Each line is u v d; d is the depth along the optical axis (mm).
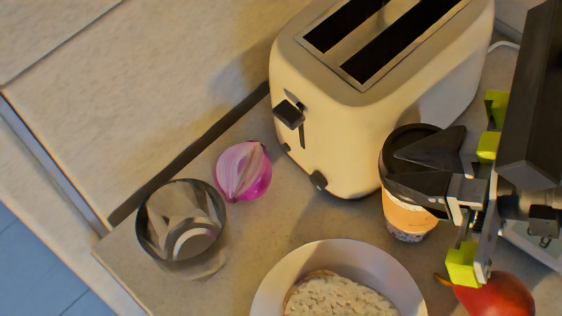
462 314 733
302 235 786
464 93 814
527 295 682
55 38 590
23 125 638
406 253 772
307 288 702
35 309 1649
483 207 501
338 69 681
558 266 742
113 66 669
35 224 720
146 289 754
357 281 708
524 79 401
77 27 603
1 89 579
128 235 790
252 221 797
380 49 731
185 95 796
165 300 747
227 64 827
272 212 803
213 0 732
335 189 785
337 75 678
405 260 768
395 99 671
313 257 755
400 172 664
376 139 699
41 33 575
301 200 811
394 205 697
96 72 655
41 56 590
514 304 671
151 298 748
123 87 700
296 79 684
